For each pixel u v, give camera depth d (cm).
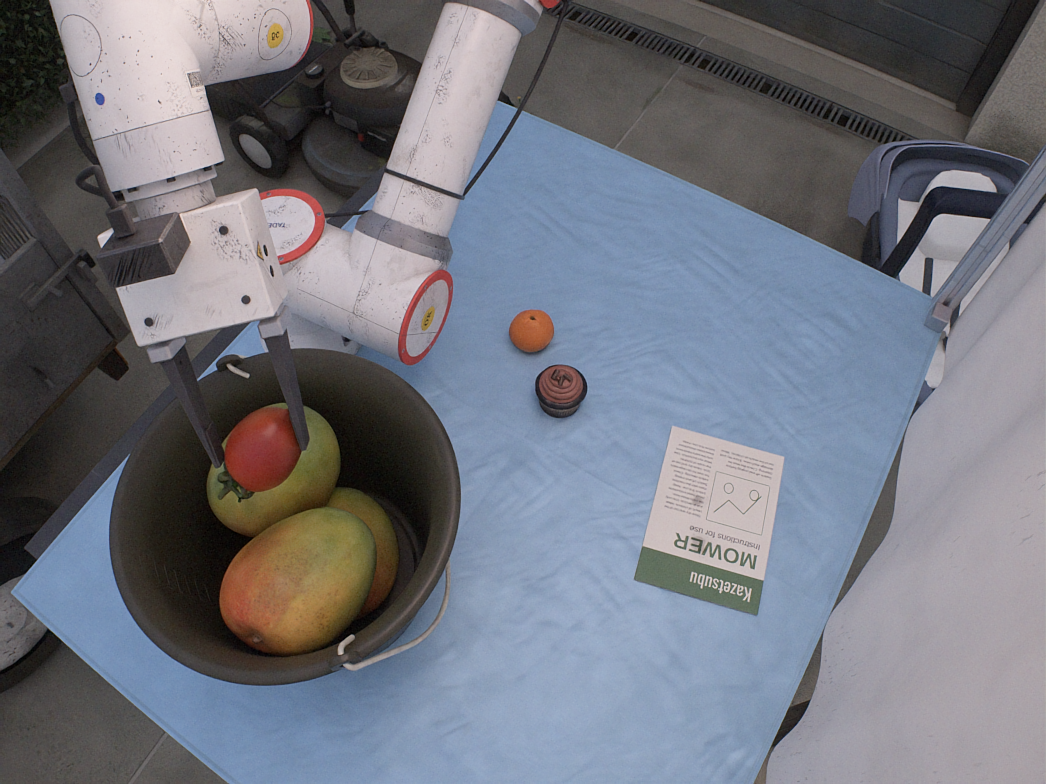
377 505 83.5
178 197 46.8
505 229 112.8
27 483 169.7
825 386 100.4
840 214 213.8
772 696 81.0
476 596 86.2
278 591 62.7
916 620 63.2
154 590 64.2
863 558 164.0
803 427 97.3
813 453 95.5
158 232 41.7
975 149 168.4
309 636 63.9
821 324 105.3
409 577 86.6
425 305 84.0
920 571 65.0
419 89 79.2
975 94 230.5
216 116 231.5
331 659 58.2
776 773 74.2
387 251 80.6
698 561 88.1
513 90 237.4
